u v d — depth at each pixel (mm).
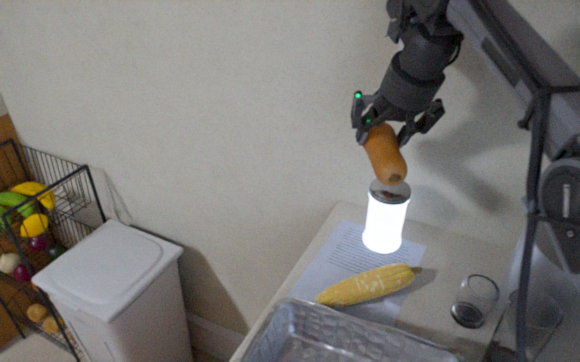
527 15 592
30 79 1245
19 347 1614
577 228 279
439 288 718
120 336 1106
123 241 1240
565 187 289
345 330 597
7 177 1466
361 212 895
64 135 1316
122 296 1082
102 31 1000
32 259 1645
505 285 638
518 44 351
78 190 1346
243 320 1399
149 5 895
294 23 766
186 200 1195
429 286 722
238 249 1203
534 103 319
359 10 700
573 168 281
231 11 812
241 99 914
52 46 1116
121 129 1163
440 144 759
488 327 650
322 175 922
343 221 869
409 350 567
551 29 587
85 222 1559
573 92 317
